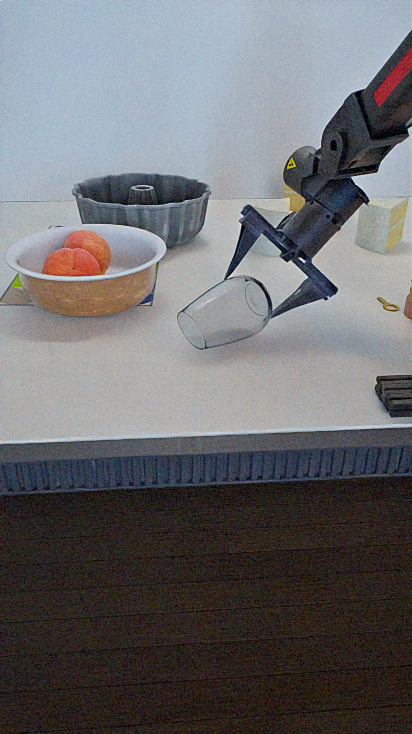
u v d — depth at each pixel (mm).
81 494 1729
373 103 685
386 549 1563
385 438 652
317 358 794
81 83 1304
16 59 1271
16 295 956
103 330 857
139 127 1358
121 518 1649
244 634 1347
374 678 1261
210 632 1350
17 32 1247
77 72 1293
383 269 1069
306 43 1300
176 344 823
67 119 1338
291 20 1276
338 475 660
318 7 1268
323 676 1263
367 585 1465
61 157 1377
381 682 1253
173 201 1272
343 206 782
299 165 816
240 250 797
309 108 1367
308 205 794
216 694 1228
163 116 1351
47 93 1309
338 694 1231
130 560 1524
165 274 1039
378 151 744
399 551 1558
